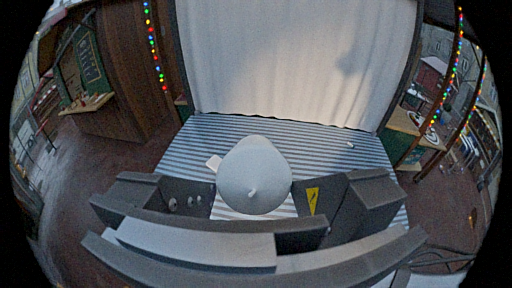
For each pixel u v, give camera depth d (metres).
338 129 0.834
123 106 1.416
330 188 0.063
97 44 0.776
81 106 1.173
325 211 0.066
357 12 0.381
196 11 0.499
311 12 0.452
